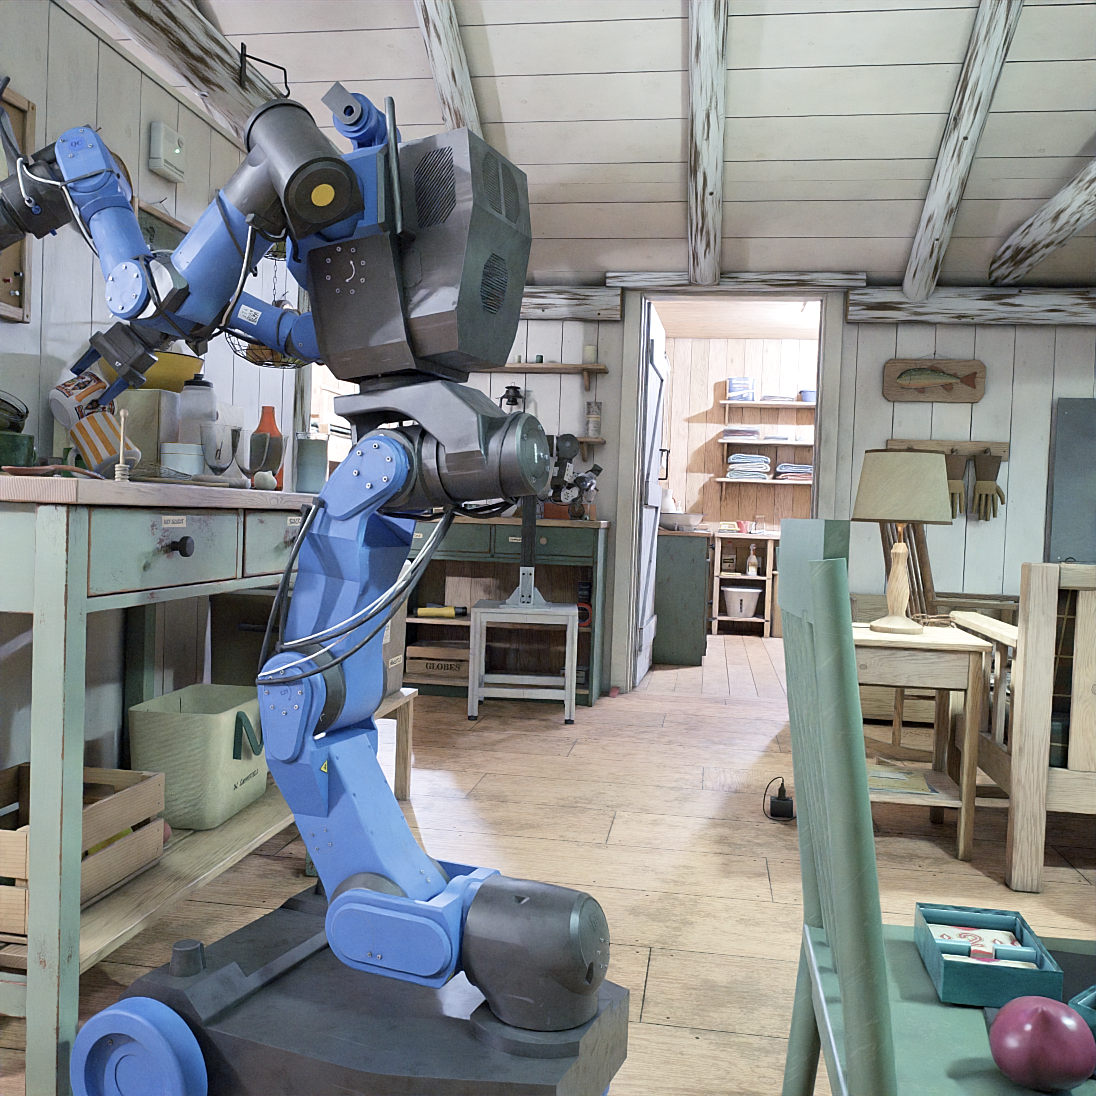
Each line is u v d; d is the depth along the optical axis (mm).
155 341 1819
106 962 1969
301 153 1263
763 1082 1633
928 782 2959
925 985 959
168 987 1425
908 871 2662
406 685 4954
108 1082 1409
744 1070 1667
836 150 4254
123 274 1371
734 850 2783
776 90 4021
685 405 8390
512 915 1412
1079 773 2522
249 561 1994
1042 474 4877
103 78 2355
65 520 1422
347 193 1305
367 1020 1439
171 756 2102
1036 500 4884
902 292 4837
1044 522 4881
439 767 3565
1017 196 4370
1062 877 2656
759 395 8297
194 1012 1409
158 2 2475
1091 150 4116
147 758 2108
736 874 2594
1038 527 4886
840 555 733
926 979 972
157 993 1433
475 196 1381
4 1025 1719
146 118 2538
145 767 2110
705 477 8380
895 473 2843
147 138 2546
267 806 2301
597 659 4936
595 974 1397
